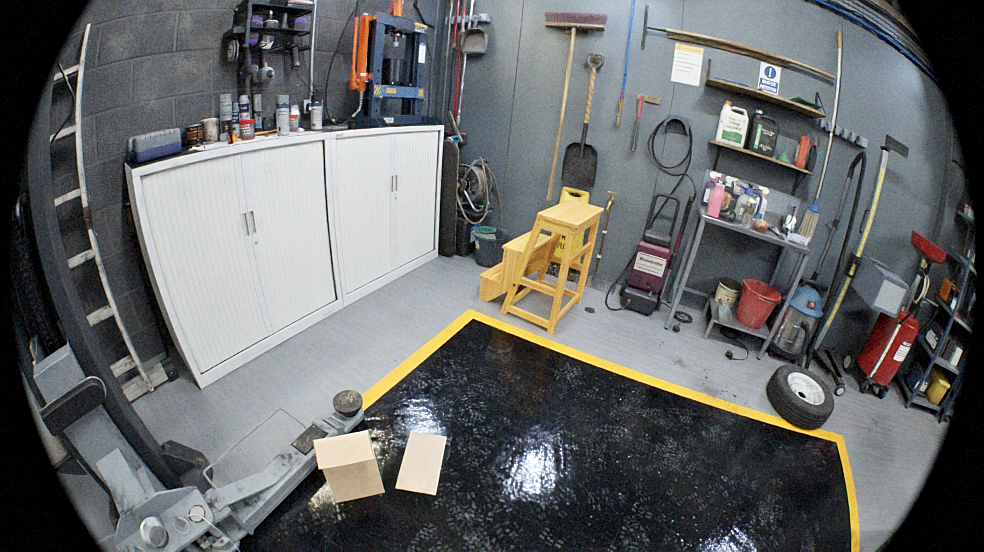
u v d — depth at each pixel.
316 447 0.869
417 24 1.983
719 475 1.133
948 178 0.834
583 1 2.035
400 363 1.681
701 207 2.021
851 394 1.476
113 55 0.699
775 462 1.143
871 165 1.382
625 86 2.153
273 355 1.573
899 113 1.084
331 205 1.750
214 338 1.298
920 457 0.722
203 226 1.145
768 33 1.499
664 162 2.216
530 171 2.751
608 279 2.740
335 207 1.779
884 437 1.054
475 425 1.383
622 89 2.128
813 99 1.501
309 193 1.613
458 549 0.884
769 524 0.862
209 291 1.236
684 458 1.236
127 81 0.840
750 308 1.867
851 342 1.781
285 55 1.580
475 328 2.023
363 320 1.966
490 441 1.313
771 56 1.524
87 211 0.756
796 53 1.445
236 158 1.195
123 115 0.892
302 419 1.262
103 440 0.461
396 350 1.767
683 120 1.983
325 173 1.703
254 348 1.509
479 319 2.111
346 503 0.971
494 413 1.454
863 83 1.213
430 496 1.056
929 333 1.150
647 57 1.997
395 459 1.178
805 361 1.846
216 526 0.640
